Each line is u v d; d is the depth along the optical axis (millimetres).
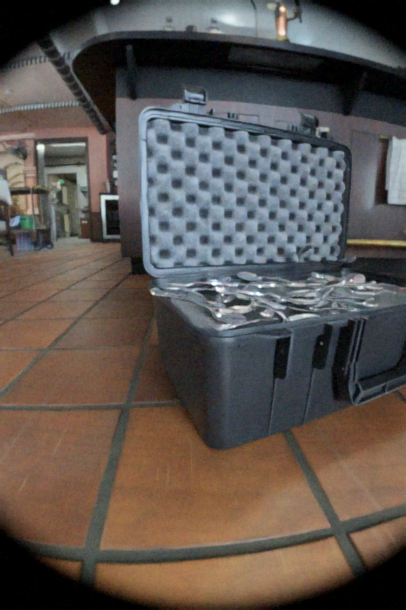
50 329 653
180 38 991
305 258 650
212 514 221
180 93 1245
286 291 498
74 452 285
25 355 512
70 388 409
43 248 3695
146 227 480
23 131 4881
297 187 590
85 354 526
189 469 270
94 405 373
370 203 1482
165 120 448
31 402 368
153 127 454
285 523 211
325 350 279
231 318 332
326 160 606
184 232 514
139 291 1081
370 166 1430
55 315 764
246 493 242
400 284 535
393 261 1646
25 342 572
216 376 255
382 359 353
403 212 1530
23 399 373
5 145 4895
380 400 381
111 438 310
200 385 274
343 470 265
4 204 2560
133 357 518
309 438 313
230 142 502
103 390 408
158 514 219
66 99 3823
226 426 275
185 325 267
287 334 246
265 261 591
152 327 684
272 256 600
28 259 2327
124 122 1249
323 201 625
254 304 339
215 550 191
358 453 286
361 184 1449
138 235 1390
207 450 296
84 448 292
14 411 345
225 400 264
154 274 503
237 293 400
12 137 4877
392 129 1401
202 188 520
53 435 308
